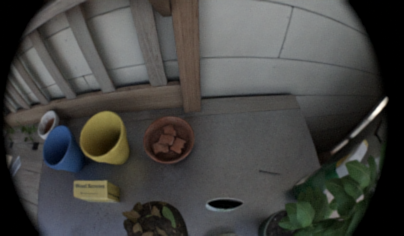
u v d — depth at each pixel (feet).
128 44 1.296
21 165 1.420
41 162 1.475
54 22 0.903
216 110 1.788
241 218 1.226
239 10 1.105
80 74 1.467
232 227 1.190
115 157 1.277
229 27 1.241
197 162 1.506
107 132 1.498
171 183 1.411
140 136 1.657
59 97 1.682
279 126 1.662
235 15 1.145
